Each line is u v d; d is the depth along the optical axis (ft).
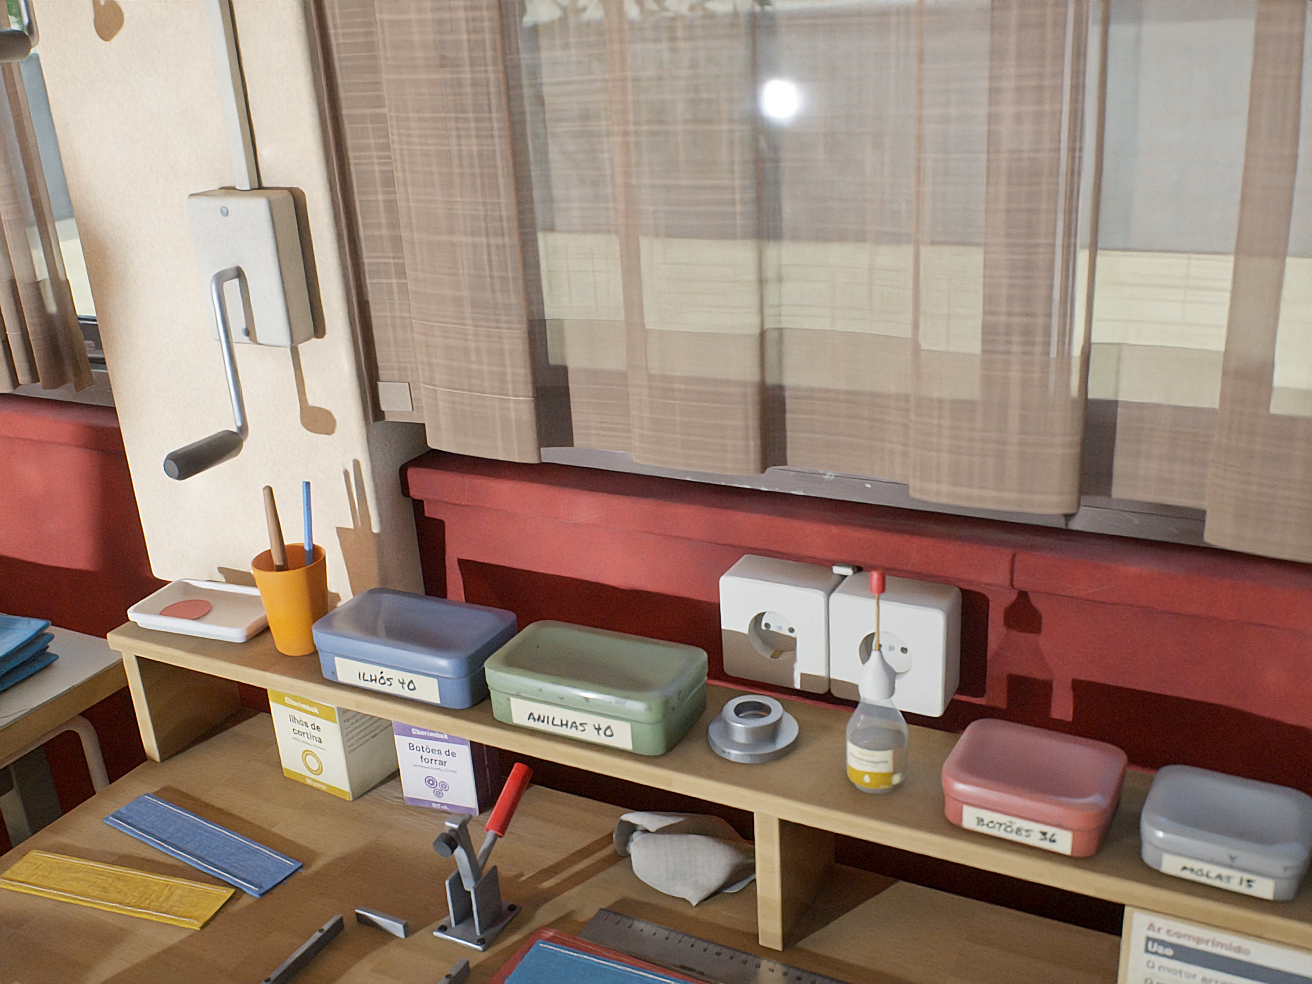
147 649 3.600
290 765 3.697
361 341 3.383
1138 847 2.504
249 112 3.256
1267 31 2.114
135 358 3.787
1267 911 2.311
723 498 3.242
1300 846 2.319
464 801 3.485
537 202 3.006
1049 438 2.529
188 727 3.914
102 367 4.570
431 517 3.679
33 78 37.201
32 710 3.790
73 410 4.355
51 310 3.922
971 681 3.049
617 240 2.945
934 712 2.965
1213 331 2.426
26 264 3.823
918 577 3.018
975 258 2.469
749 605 3.102
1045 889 3.156
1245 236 2.238
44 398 4.521
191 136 3.377
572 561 3.492
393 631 3.246
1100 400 2.563
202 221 3.312
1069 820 2.449
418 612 3.340
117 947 3.074
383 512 3.584
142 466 3.947
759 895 2.895
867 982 2.821
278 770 3.760
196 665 3.519
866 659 3.034
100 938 3.108
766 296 2.785
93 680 3.974
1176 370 2.484
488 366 3.097
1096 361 2.536
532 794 3.570
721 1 2.530
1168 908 2.387
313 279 3.352
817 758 2.863
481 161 2.906
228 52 3.177
